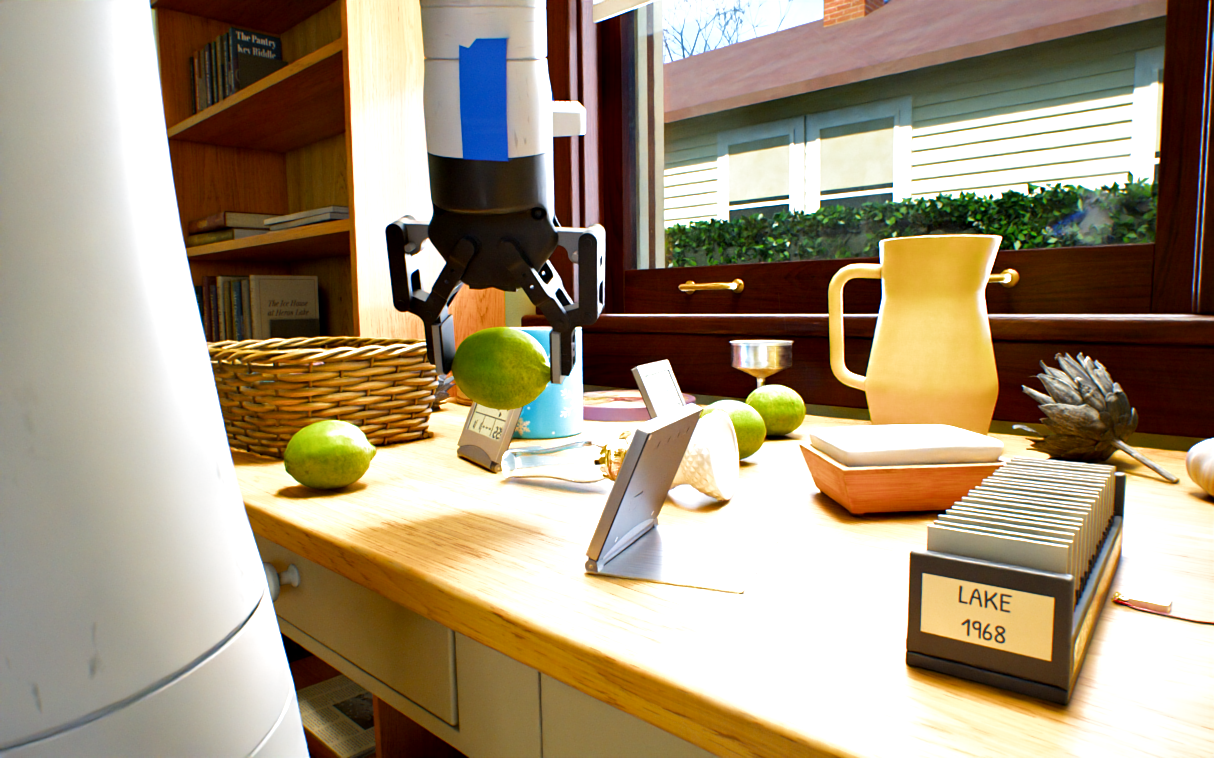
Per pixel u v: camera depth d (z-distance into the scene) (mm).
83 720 160
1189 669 304
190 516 177
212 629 180
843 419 969
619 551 457
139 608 165
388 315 1260
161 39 1773
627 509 434
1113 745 254
